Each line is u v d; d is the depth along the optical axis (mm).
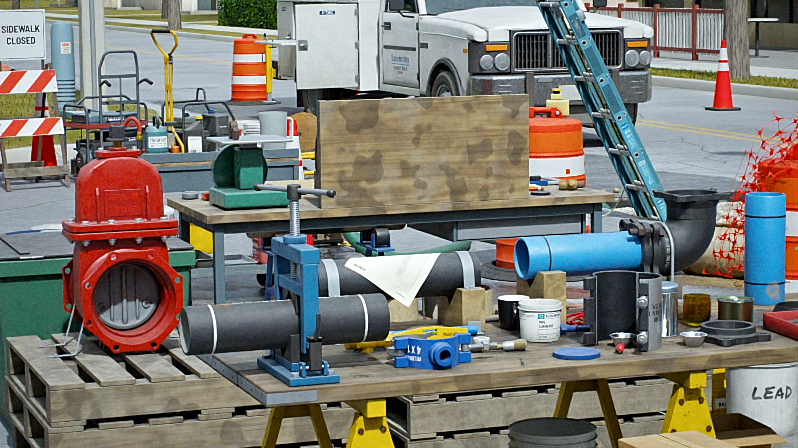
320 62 22606
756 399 7709
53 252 7819
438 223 8569
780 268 6003
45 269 7756
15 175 17166
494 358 5222
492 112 8316
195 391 6882
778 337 5472
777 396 7706
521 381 5081
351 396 4929
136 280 7345
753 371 7695
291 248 4947
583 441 5482
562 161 11810
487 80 20006
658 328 5332
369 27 22810
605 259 5737
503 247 11964
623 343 5339
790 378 7723
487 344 5181
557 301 5506
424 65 21359
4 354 7790
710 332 5403
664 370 5217
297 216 4987
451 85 20571
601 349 5329
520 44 20175
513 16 20418
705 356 5254
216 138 8199
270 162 11099
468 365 5132
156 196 7317
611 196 8547
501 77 20001
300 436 7032
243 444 6964
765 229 5975
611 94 14230
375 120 8145
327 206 8118
